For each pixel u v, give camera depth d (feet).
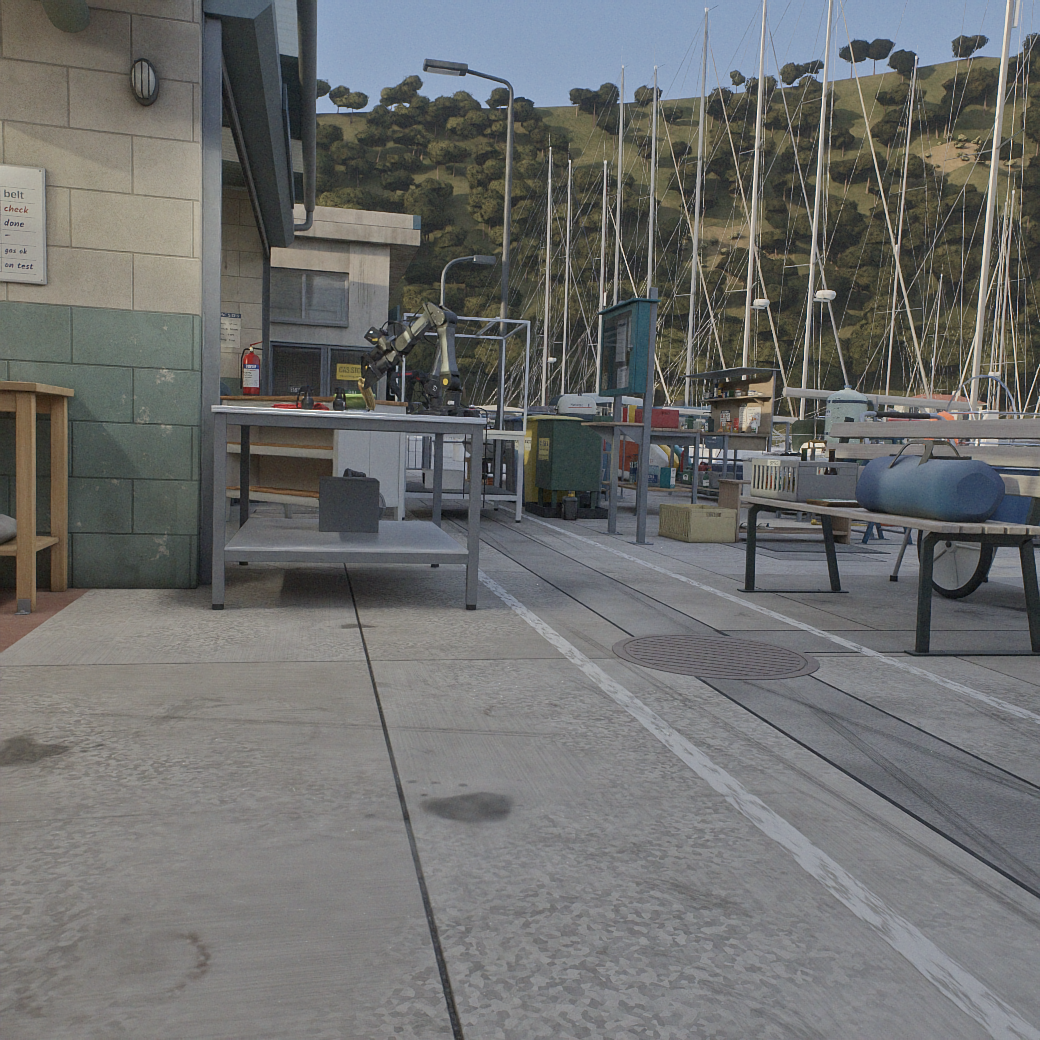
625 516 29.656
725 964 4.193
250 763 6.444
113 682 8.342
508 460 34.141
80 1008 3.727
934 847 5.542
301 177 26.937
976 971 4.249
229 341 28.656
